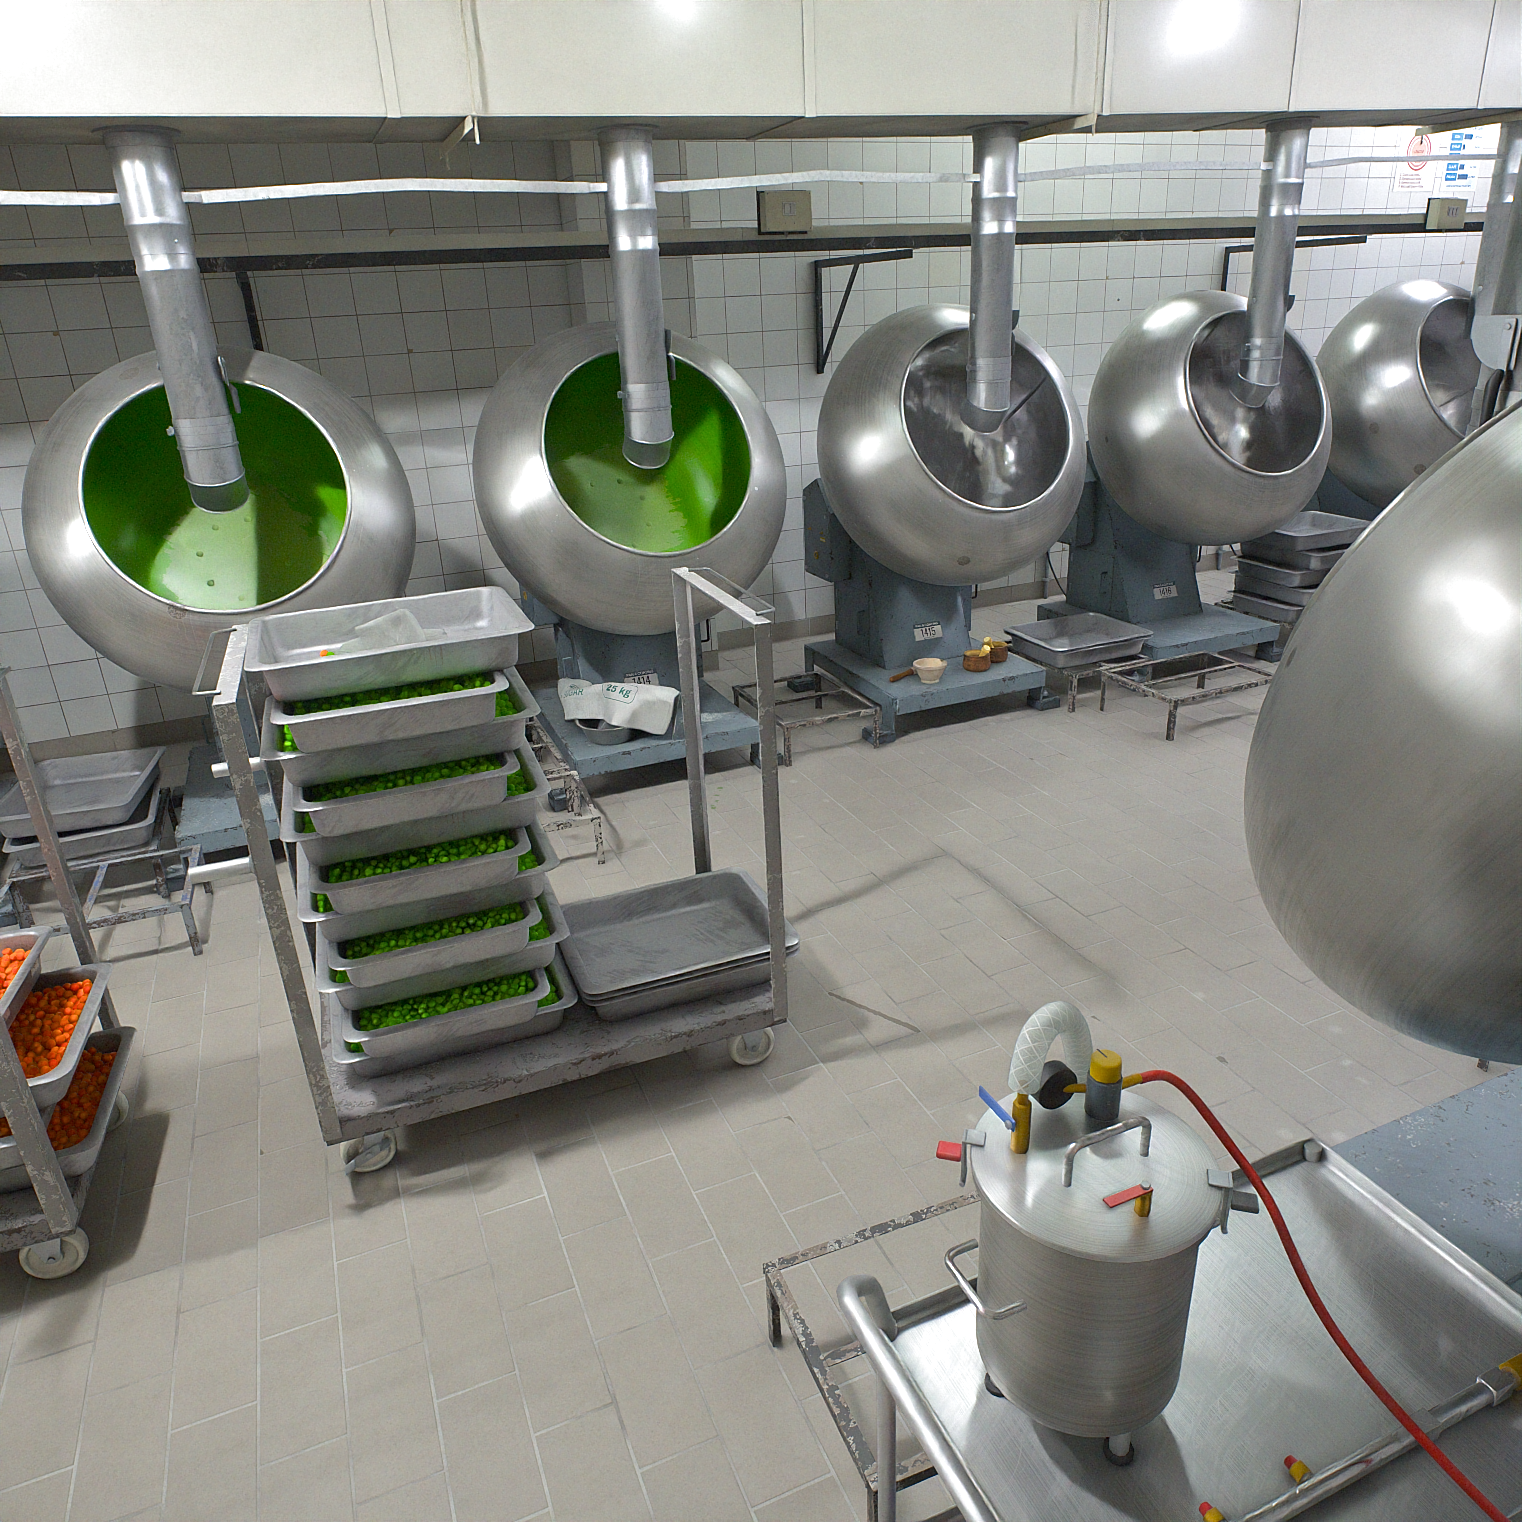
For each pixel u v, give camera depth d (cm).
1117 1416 115.7
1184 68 396.2
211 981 333.2
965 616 530.2
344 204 480.1
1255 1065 275.1
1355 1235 149.5
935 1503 178.8
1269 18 402.5
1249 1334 136.2
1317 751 149.1
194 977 335.8
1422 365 607.6
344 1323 216.6
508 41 312.1
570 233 427.2
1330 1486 116.2
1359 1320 137.2
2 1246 217.5
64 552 333.5
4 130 293.3
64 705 504.8
